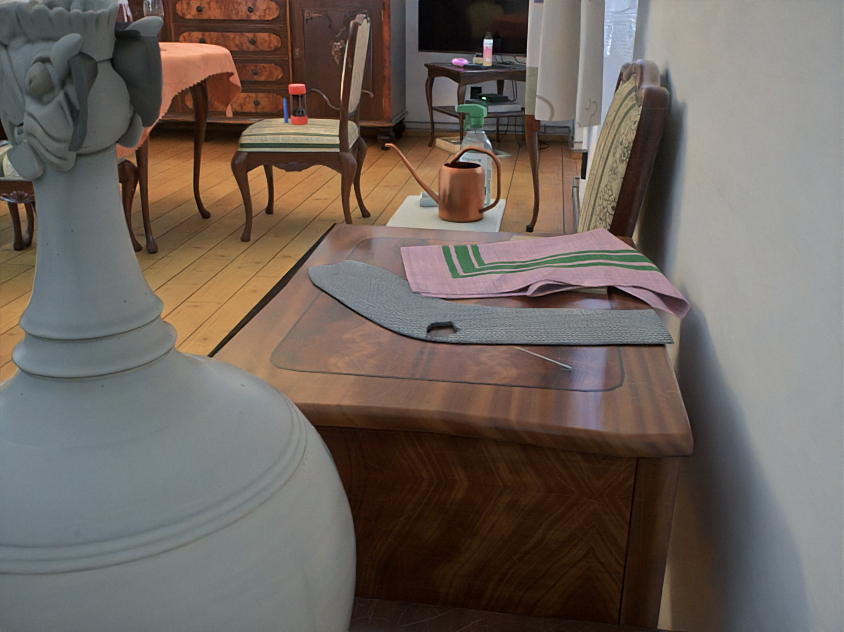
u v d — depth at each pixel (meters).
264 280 3.080
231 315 2.748
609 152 1.198
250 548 0.314
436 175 4.839
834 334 0.480
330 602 0.348
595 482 0.630
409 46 5.879
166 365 0.340
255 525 0.318
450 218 1.951
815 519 0.494
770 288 0.619
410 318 0.774
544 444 0.599
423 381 0.659
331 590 0.349
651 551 0.642
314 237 3.614
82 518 0.293
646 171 1.093
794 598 0.524
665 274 1.143
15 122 0.306
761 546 0.603
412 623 0.557
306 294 0.844
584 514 0.642
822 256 0.509
